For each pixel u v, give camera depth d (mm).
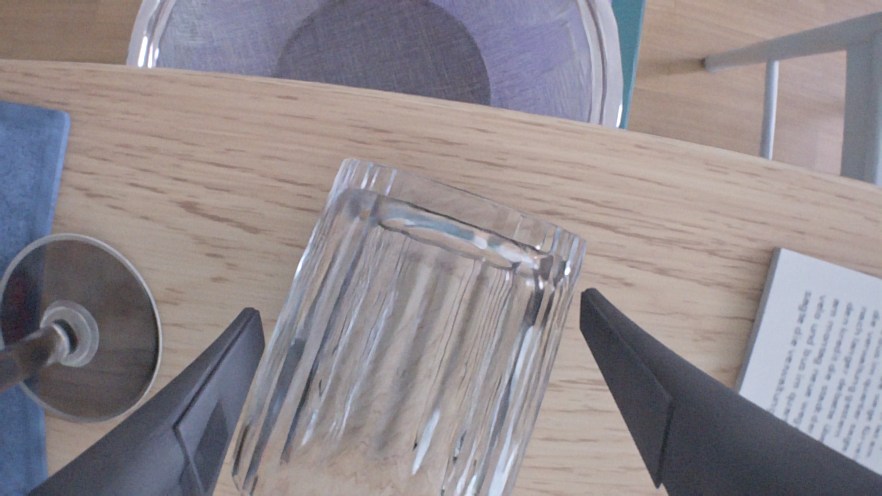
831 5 935
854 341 204
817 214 204
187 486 94
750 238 204
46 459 204
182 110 195
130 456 83
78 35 904
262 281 201
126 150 195
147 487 81
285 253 200
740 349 208
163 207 197
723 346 208
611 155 200
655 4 929
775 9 934
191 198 197
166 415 96
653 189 202
